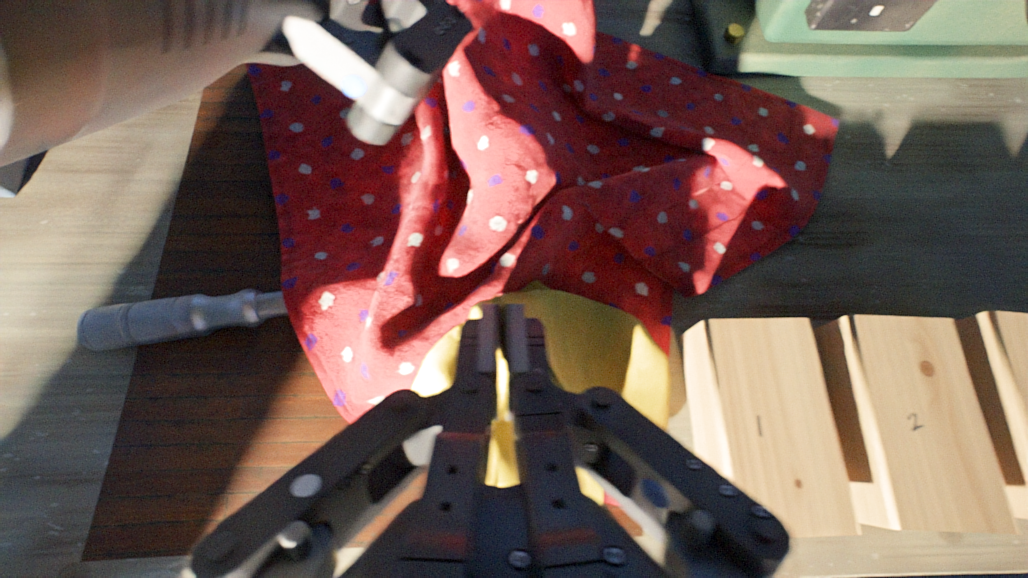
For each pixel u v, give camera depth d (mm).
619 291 329
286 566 99
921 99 410
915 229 365
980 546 291
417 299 289
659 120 369
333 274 302
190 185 342
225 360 302
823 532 247
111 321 280
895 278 350
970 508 256
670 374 316
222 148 354
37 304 308
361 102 118
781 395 271
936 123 402
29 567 260
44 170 340
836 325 301
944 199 376
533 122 311
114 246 324
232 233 332
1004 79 422
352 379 289
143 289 315
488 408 127
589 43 341
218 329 309
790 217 353
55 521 268
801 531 247
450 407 127
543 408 128
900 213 369
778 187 348
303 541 98
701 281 330
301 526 99
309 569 99
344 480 109
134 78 76
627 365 295
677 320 329
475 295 276
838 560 283
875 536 289
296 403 296
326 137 358
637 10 426
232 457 283
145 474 278
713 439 272
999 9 365
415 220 294
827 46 395
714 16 399
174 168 347
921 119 402
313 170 348
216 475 280
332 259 314
